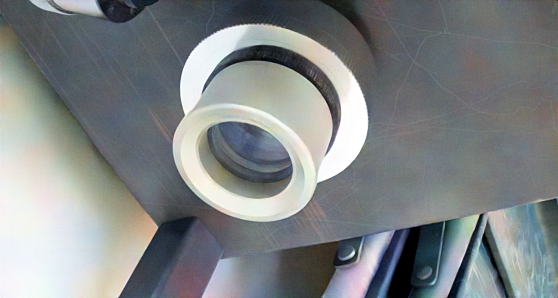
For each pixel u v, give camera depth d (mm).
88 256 299
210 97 163
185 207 275
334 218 252
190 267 263
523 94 191
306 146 157
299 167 163
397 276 431
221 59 180
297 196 168
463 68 192
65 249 287
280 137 159
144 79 234
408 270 444
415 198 233
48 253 278
